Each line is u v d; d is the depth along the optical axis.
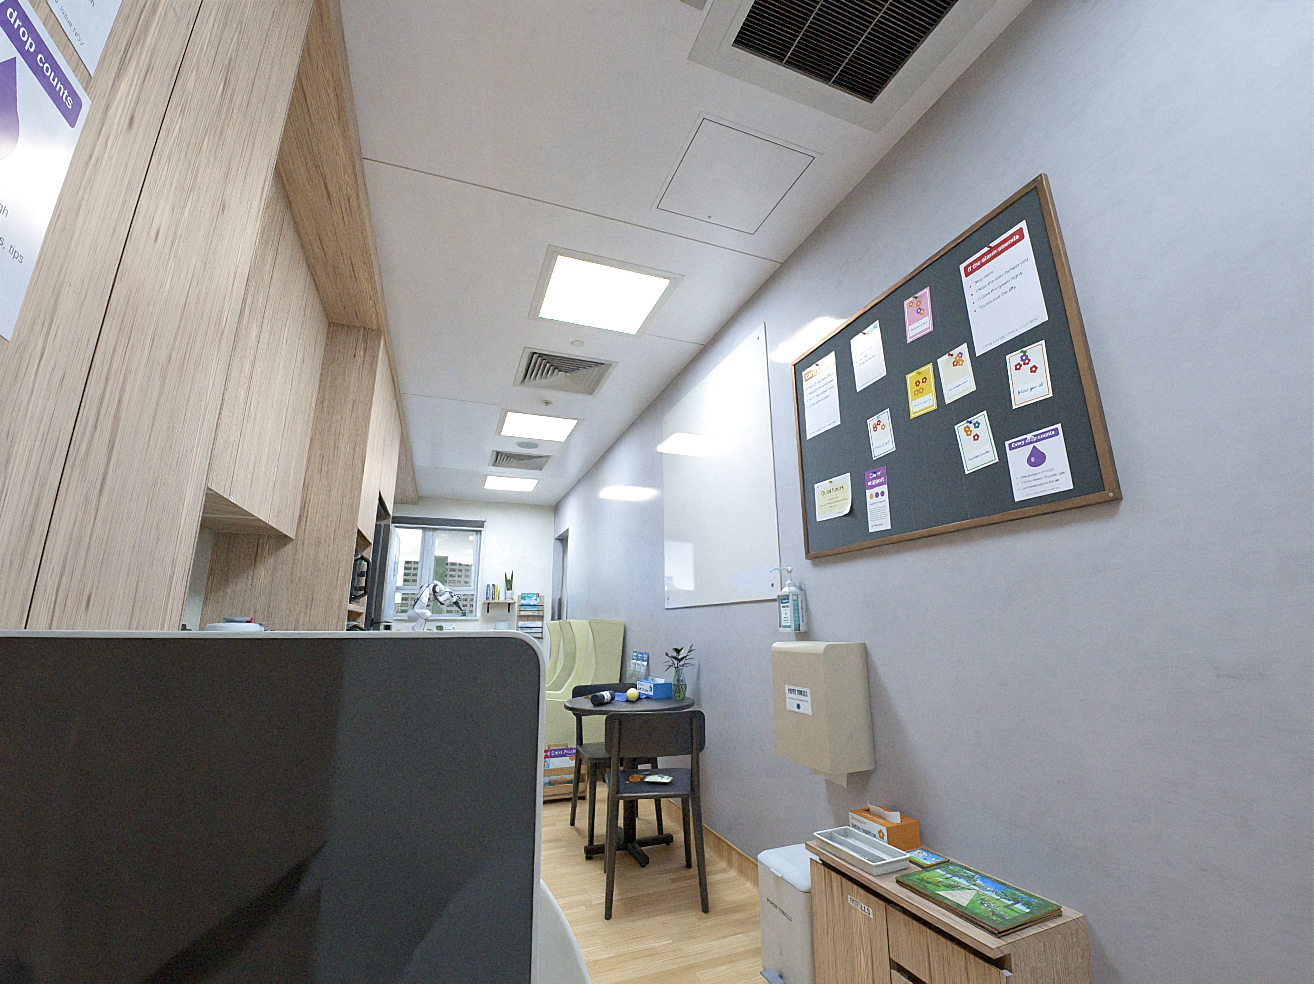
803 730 1.867
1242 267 1.004
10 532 0.528
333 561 2.573
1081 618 1.236
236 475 1.778
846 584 1.994
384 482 3.569
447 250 2.454
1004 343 1.457
